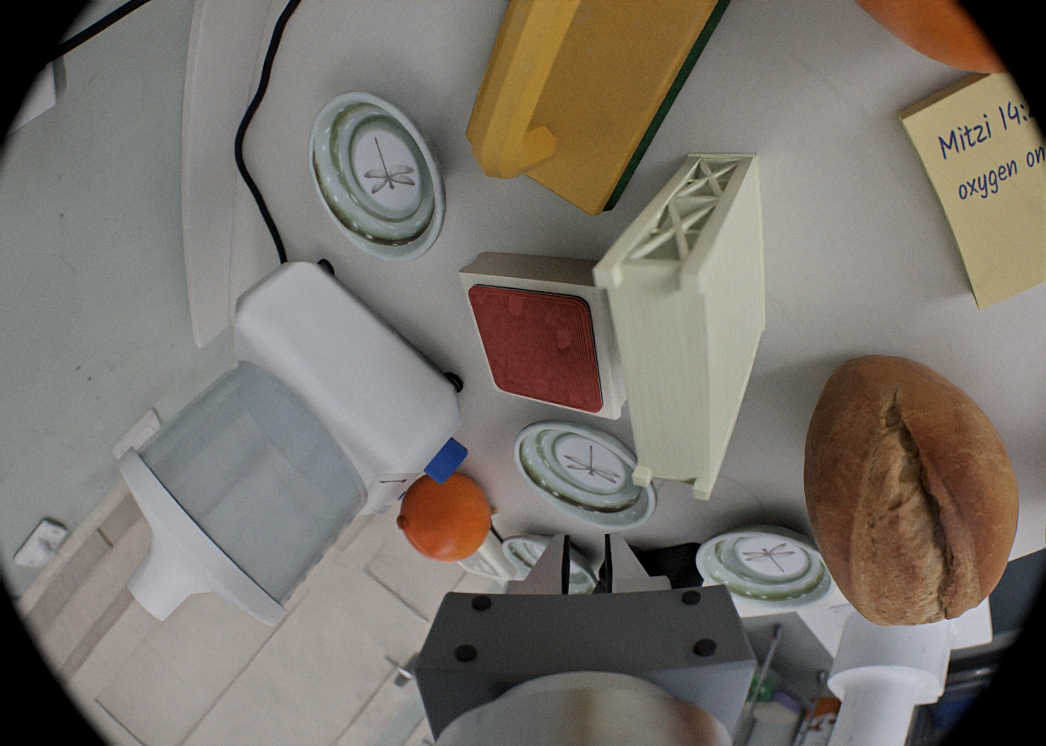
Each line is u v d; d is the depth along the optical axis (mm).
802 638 1966
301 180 297
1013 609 1090
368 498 344
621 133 160
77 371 312
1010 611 1106
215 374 644
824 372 194
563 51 149
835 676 338
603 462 302
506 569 475
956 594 122
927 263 139
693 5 117
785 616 1915
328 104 212
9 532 294
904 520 131
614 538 208
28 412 263
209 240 366
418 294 307
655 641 120
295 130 269
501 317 240
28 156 141
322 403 287
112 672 899
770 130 148
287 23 216
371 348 304
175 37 182
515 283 227
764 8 120
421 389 306
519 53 115
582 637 126
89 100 159
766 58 131
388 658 1378
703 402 124
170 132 242
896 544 133
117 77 166
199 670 1089
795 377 204
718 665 106
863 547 144
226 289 463
